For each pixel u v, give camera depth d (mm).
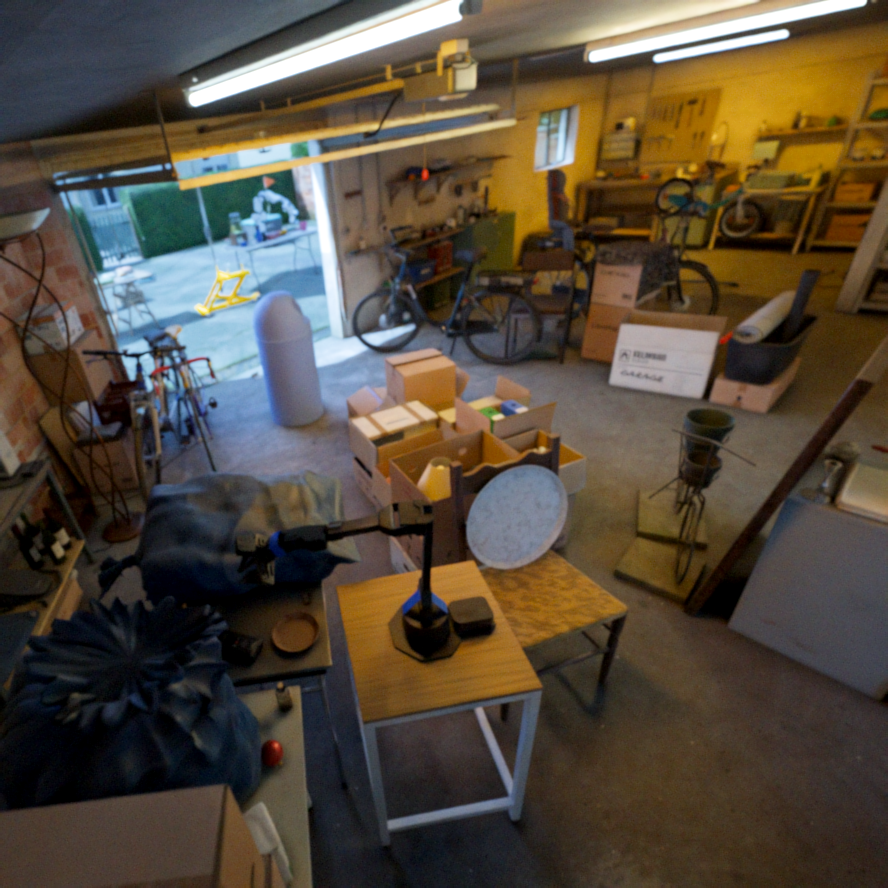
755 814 1622
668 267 4117
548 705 2005
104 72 1511
